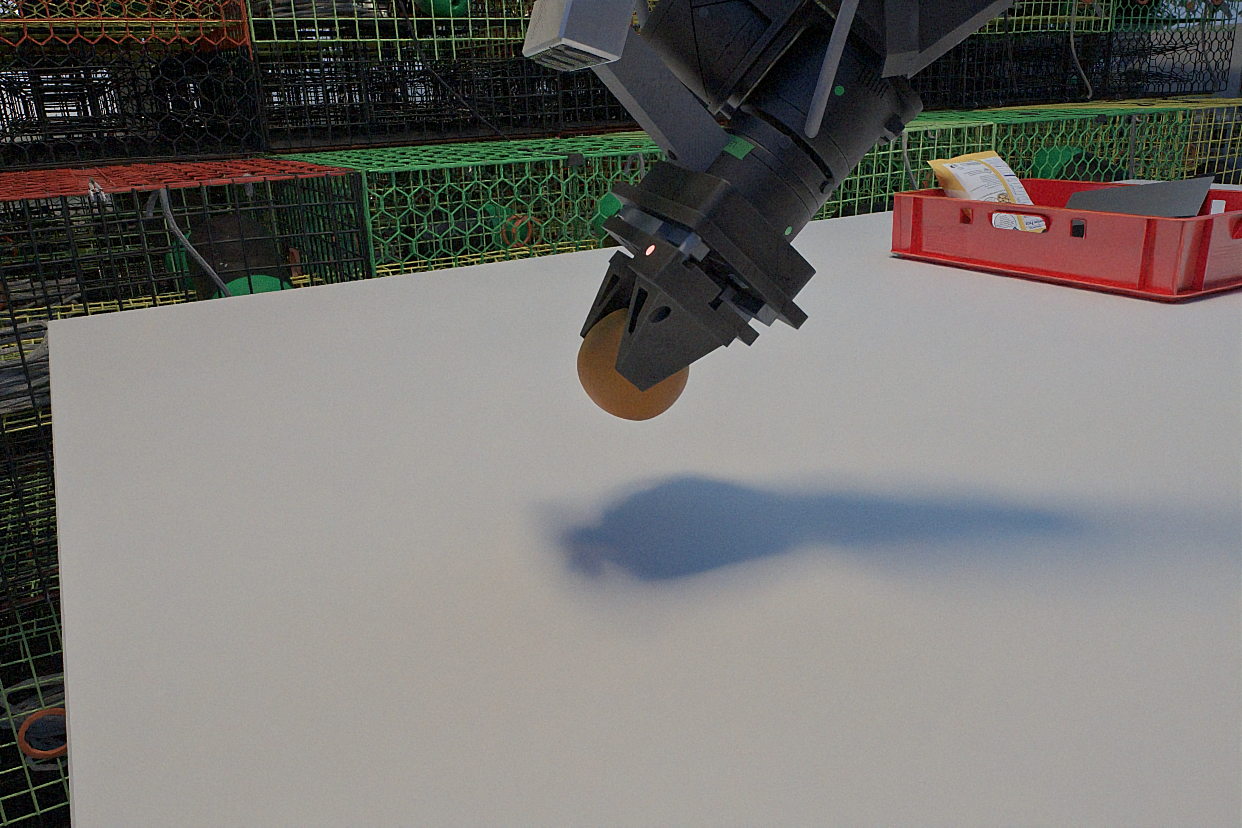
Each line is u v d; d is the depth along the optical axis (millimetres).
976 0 363
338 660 360
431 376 732
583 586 406
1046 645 349
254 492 523
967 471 508
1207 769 283
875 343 769
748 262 381
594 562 427
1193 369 665
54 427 650
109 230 2220
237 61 1829
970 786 281
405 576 422
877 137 418
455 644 367
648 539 447
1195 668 332
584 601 394
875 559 418
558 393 675
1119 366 679
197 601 408
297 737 317
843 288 985
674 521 464
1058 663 338
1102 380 650
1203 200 1019
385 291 1080
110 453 595
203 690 345
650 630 371
